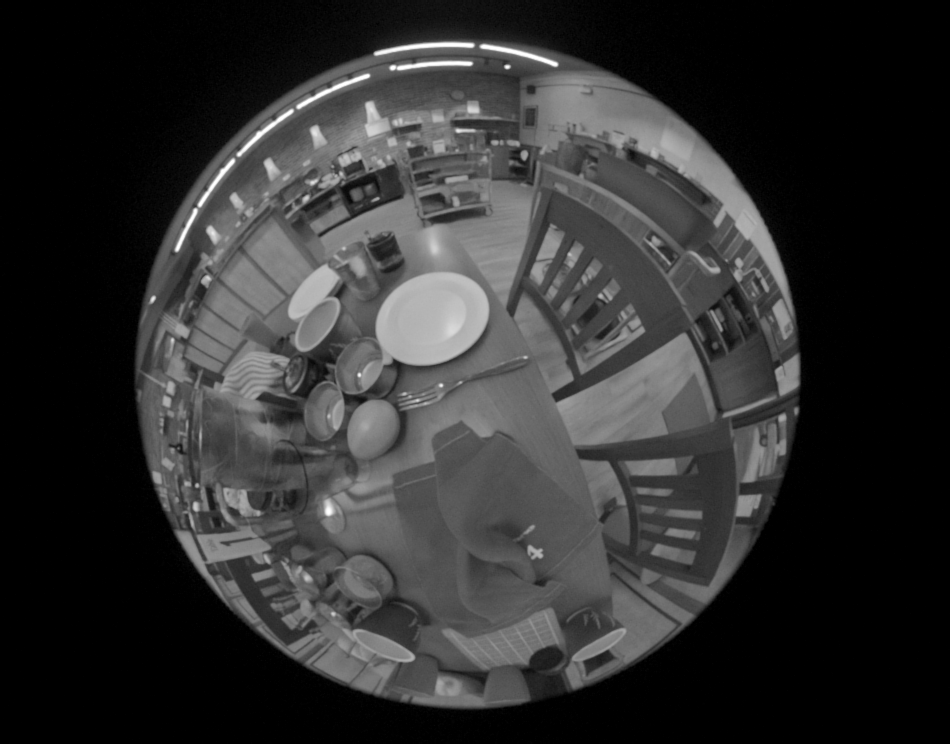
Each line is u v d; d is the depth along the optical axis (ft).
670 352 3.170
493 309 0.874
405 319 0.869
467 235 5.081
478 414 0.704
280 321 1.066
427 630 0.295
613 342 2.730
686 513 1.103
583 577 0.385
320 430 0.624
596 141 2.322
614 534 1.608
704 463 0.303
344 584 0.330
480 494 0.420
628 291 0.671
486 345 0.806
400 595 0.408
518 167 7.748
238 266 2.228
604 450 1.030
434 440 0.656
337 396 0.741
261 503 0.318
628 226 3.693
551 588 0.385
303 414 0.600
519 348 0.790
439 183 4.107
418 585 0.441
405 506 0.582
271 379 0.515
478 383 0.748
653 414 2.728
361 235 6.092
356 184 6.291
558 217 0.871
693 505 0.307
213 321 2.496
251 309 3.872
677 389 2.807
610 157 0.629
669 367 3.034
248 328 0.685
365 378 0.786
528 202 6.254
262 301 4.061
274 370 0.559
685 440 0.425
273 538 0.315
